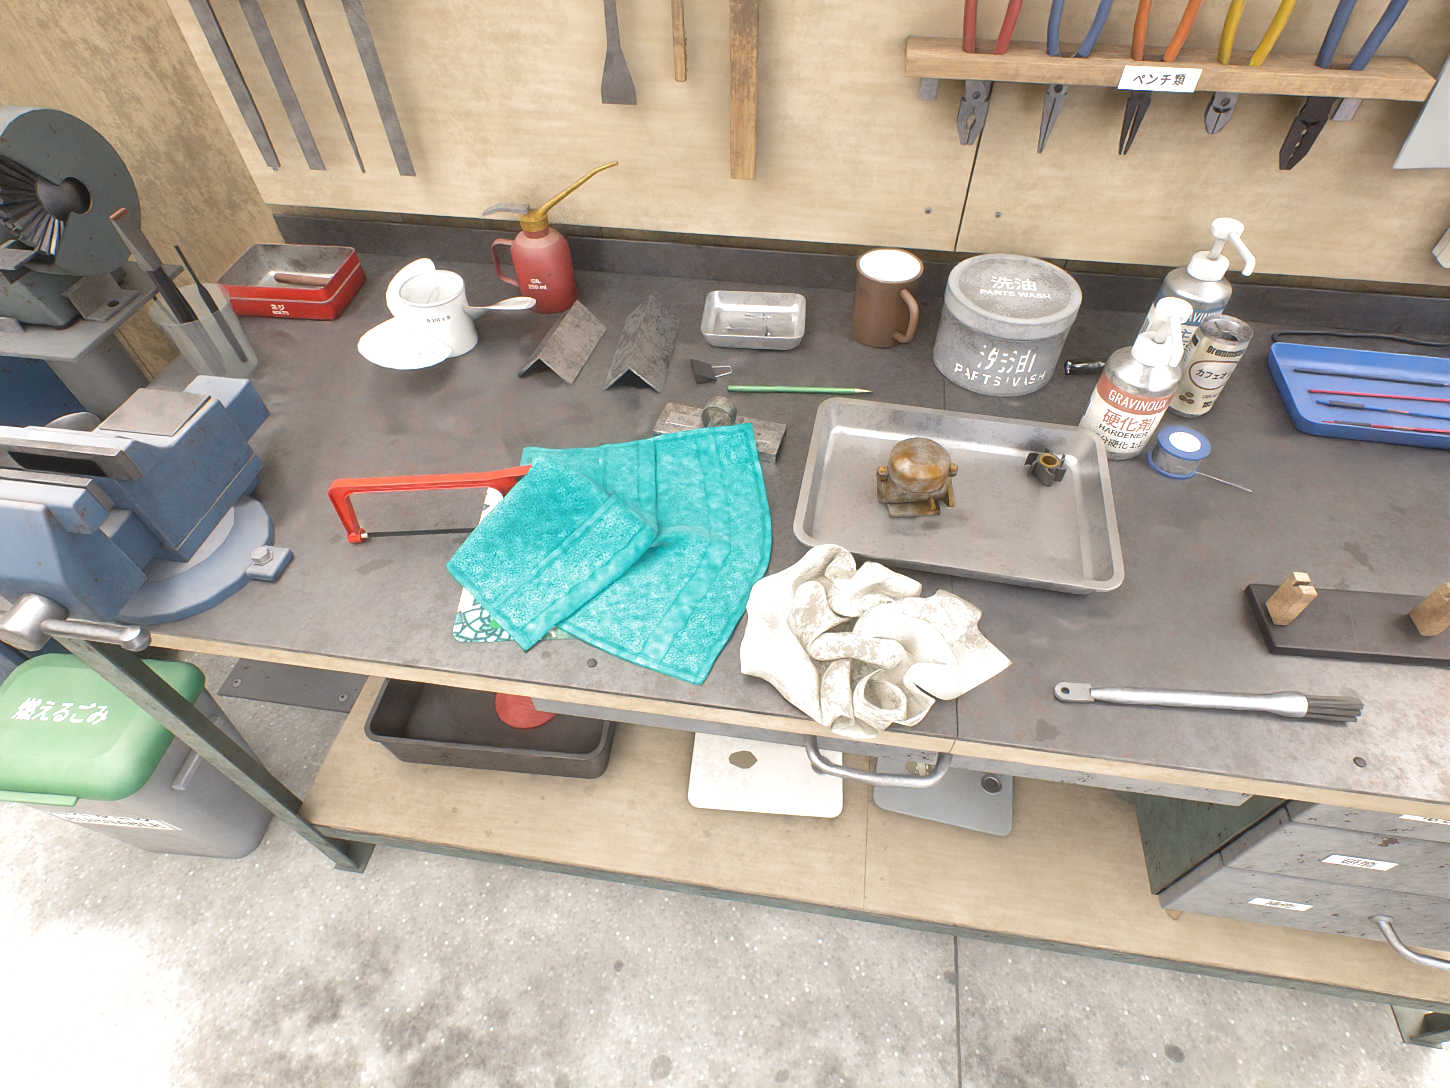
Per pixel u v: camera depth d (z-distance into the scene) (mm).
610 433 860
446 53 867
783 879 1161
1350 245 878
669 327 973
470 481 699
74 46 967
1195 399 845
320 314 996
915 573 729
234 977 1270
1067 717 631
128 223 785
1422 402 881
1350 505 782
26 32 963
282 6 855
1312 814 696
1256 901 869
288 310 997
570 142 922
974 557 738
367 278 1073
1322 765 603
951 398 896
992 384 886
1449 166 767
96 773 1067
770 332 978
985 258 907
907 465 726
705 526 763
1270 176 836
